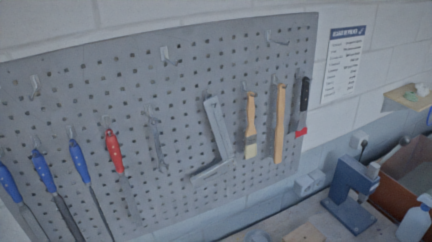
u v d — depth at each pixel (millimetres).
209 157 849
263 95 834
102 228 784
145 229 870
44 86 535
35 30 496
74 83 564
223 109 788
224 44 693
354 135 1227
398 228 1017
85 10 526
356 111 1178
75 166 600
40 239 636
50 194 652
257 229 1107
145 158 742
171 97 694
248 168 960
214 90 744
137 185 771
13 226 662
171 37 622
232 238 1102
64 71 562
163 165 722
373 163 980
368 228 1084
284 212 1208
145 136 711
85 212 729
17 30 479
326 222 1138
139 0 570
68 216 648
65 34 529
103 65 578
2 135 552
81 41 552
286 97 885
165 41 619
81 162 597
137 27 596
